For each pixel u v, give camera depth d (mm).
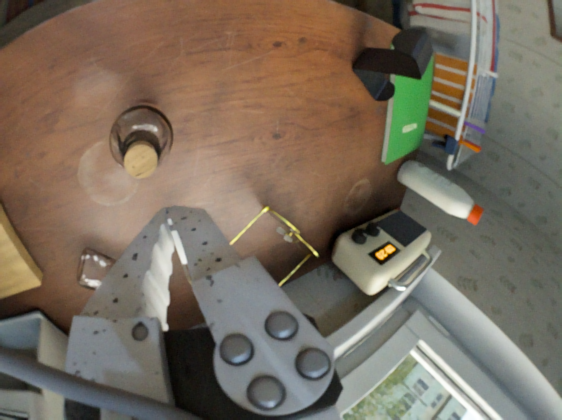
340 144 290
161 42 122
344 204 373
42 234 129
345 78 233
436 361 354
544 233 499
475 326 339
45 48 62
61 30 63
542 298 281
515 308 299
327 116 252
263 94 196
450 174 869
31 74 65
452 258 465
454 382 299
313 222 350
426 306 479
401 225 415
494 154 696
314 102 231
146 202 188
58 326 172
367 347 419
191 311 307
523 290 330
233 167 223
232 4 129
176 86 150
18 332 113
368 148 329
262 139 224
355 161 328
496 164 701
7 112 62
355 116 276
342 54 211
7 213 92
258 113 205
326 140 272
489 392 219
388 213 458
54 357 126
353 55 219
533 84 364
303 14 162
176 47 131
